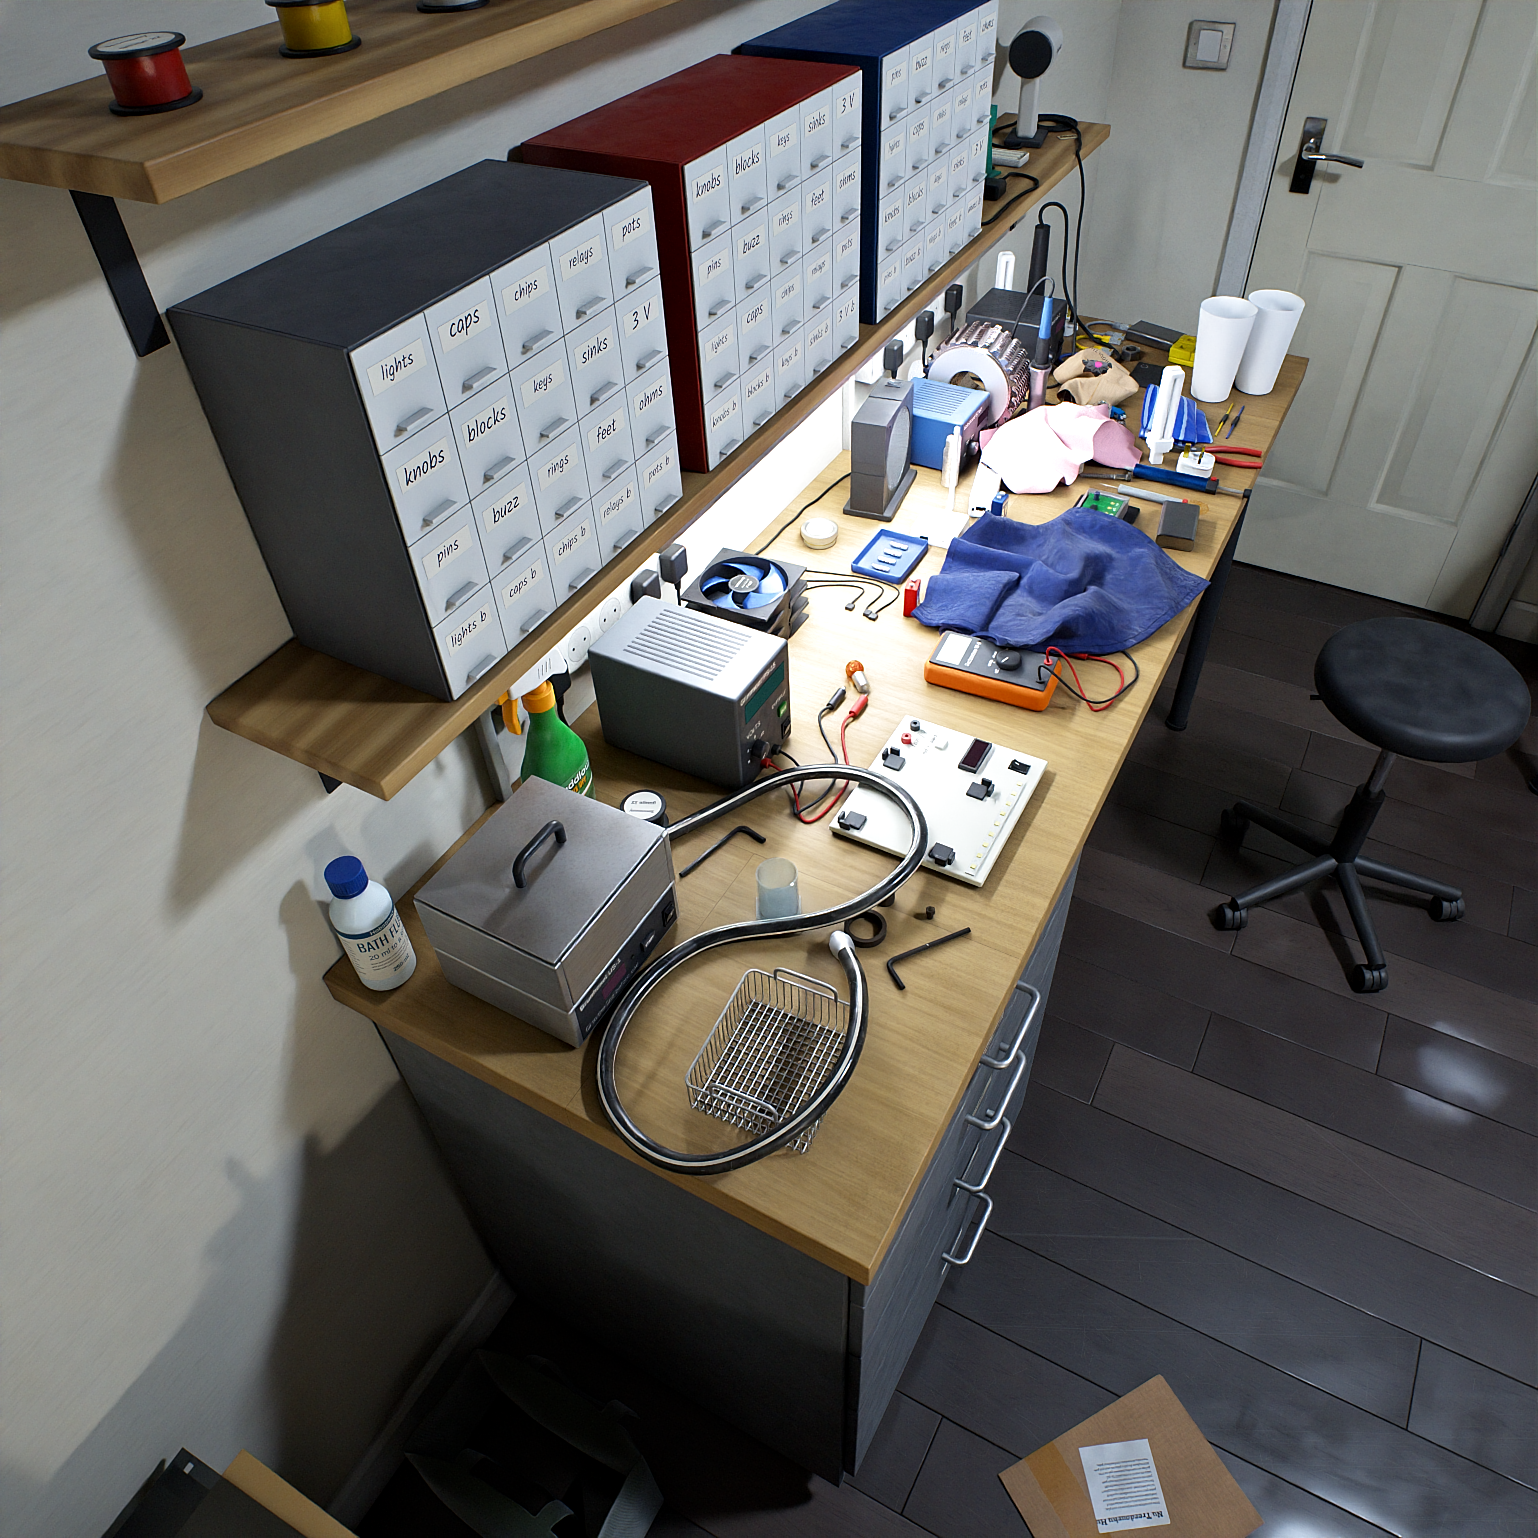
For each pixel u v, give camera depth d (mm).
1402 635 1907
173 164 543
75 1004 874
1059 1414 1585
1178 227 2568
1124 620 1456
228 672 905
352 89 616
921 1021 1060
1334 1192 1798
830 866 1198
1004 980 1089
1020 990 1191
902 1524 1497
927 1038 1047
